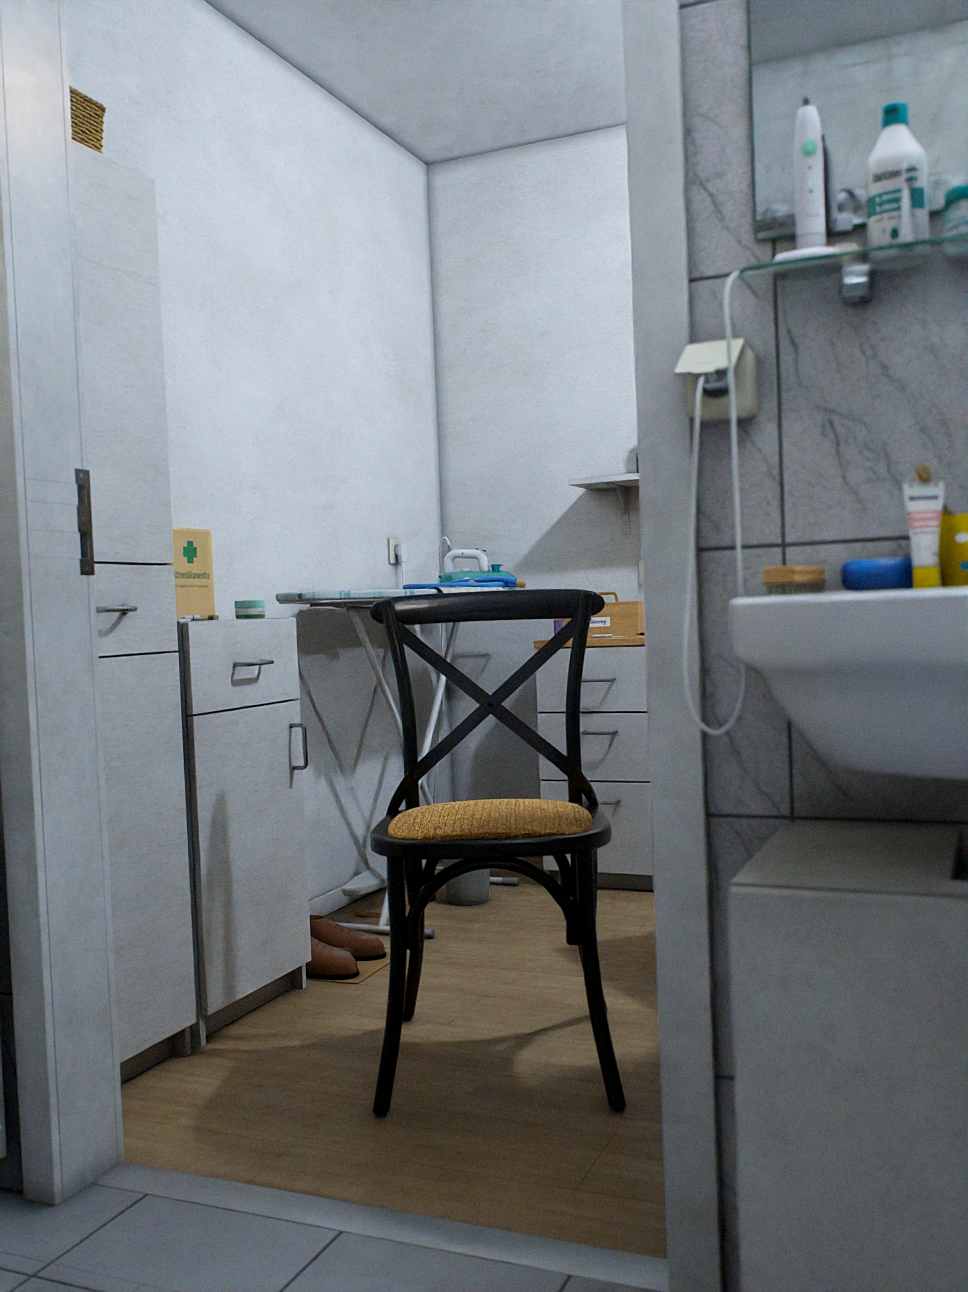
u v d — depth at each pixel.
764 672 1.054
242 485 3.108
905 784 1.284
